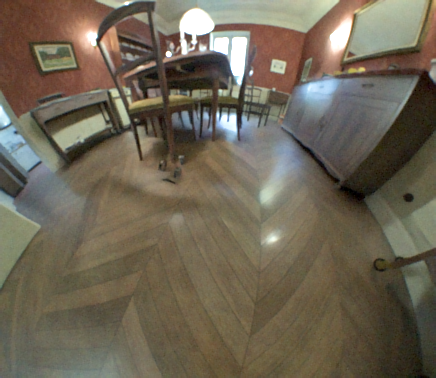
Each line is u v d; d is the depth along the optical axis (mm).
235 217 444
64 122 727
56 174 715
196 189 559
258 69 1927
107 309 155
